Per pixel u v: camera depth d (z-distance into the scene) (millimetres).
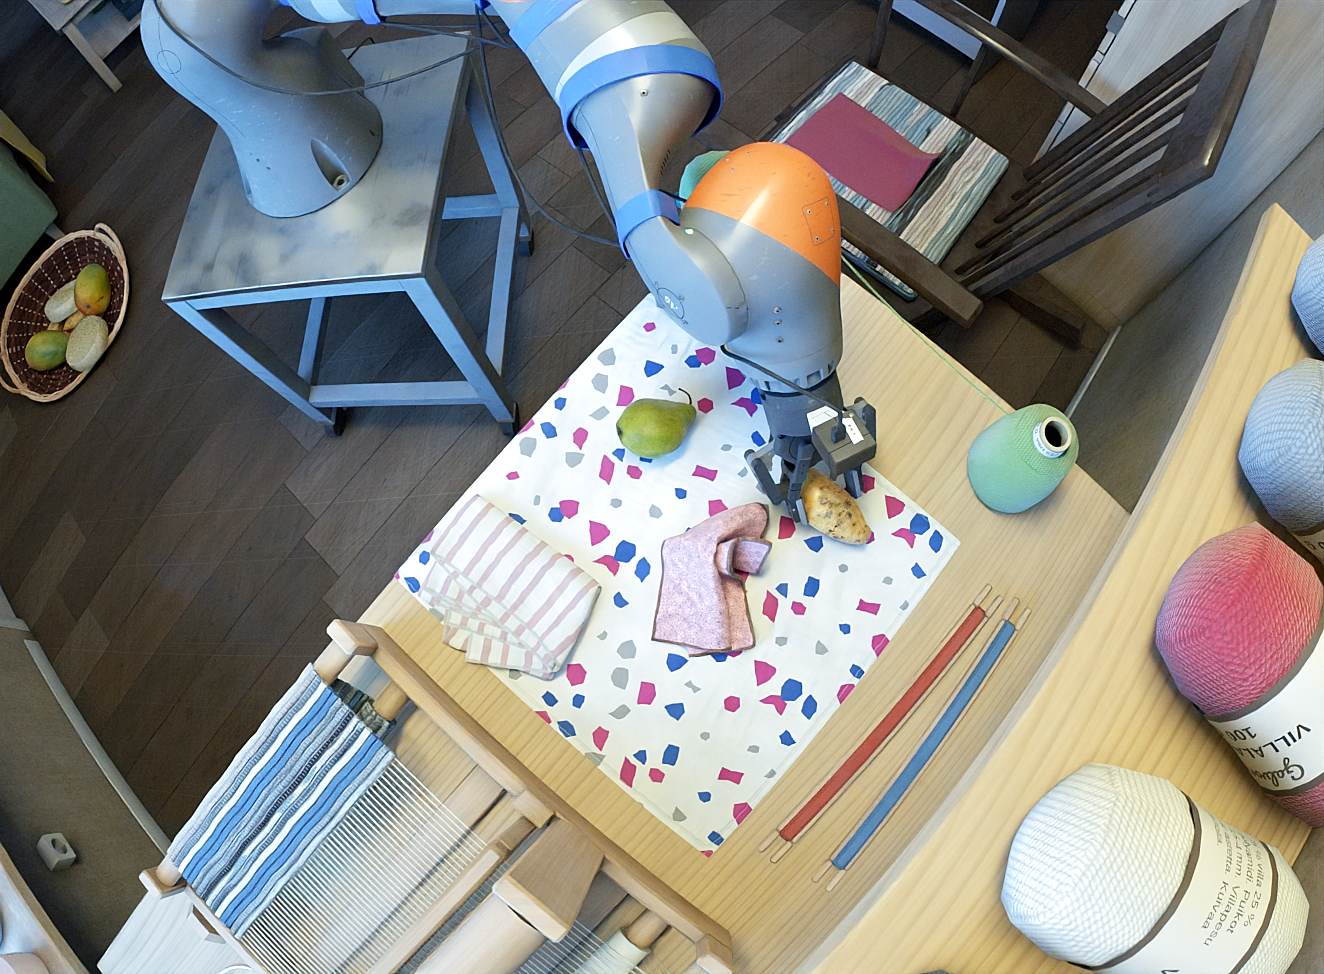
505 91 1892
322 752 679
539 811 695
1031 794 274
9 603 1586
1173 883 192
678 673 805
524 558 817
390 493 1630
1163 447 880
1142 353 1283
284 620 1567
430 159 1023
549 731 794
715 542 775
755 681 801
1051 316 1582
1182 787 269
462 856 761
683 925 677
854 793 768
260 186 959
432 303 1065
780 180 562
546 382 1680
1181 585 257
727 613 788
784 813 766
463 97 1102
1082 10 1973
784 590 823
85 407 1716
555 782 780
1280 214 339
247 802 663
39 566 1610
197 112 1957
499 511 841
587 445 868
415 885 735
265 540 1612
